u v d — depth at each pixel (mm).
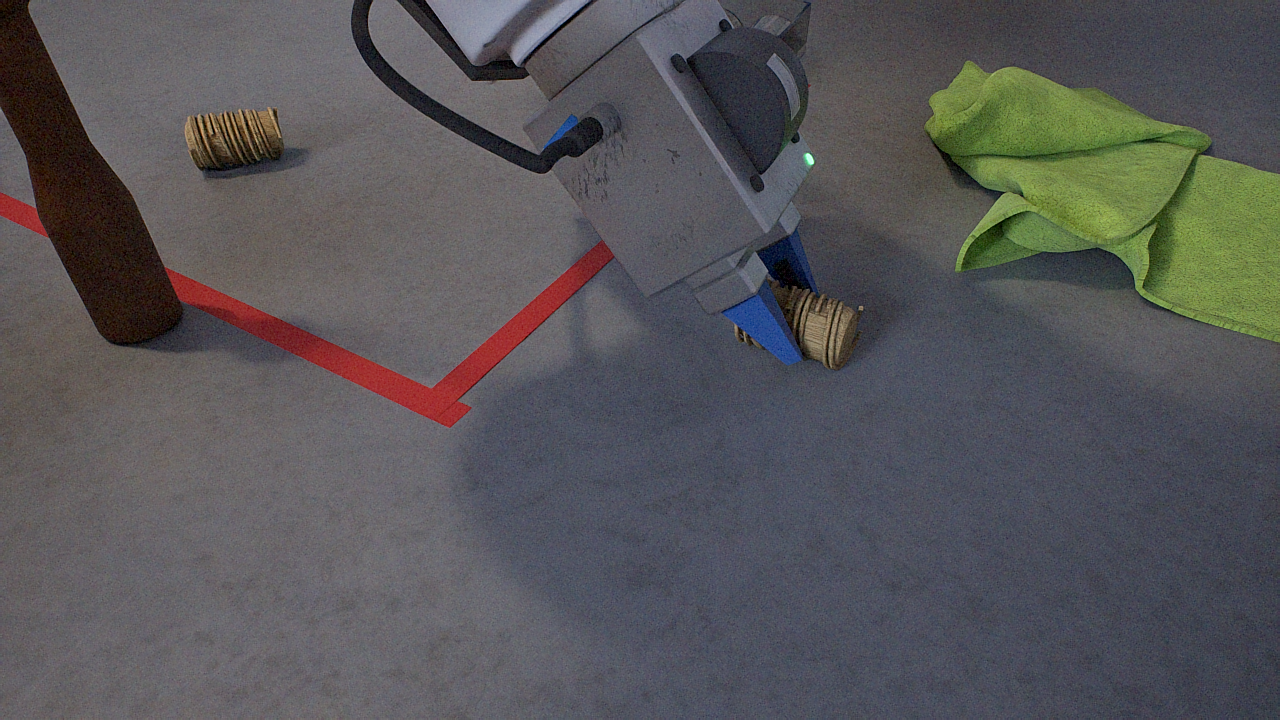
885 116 515
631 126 281
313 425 313
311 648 244
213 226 417
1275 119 507
